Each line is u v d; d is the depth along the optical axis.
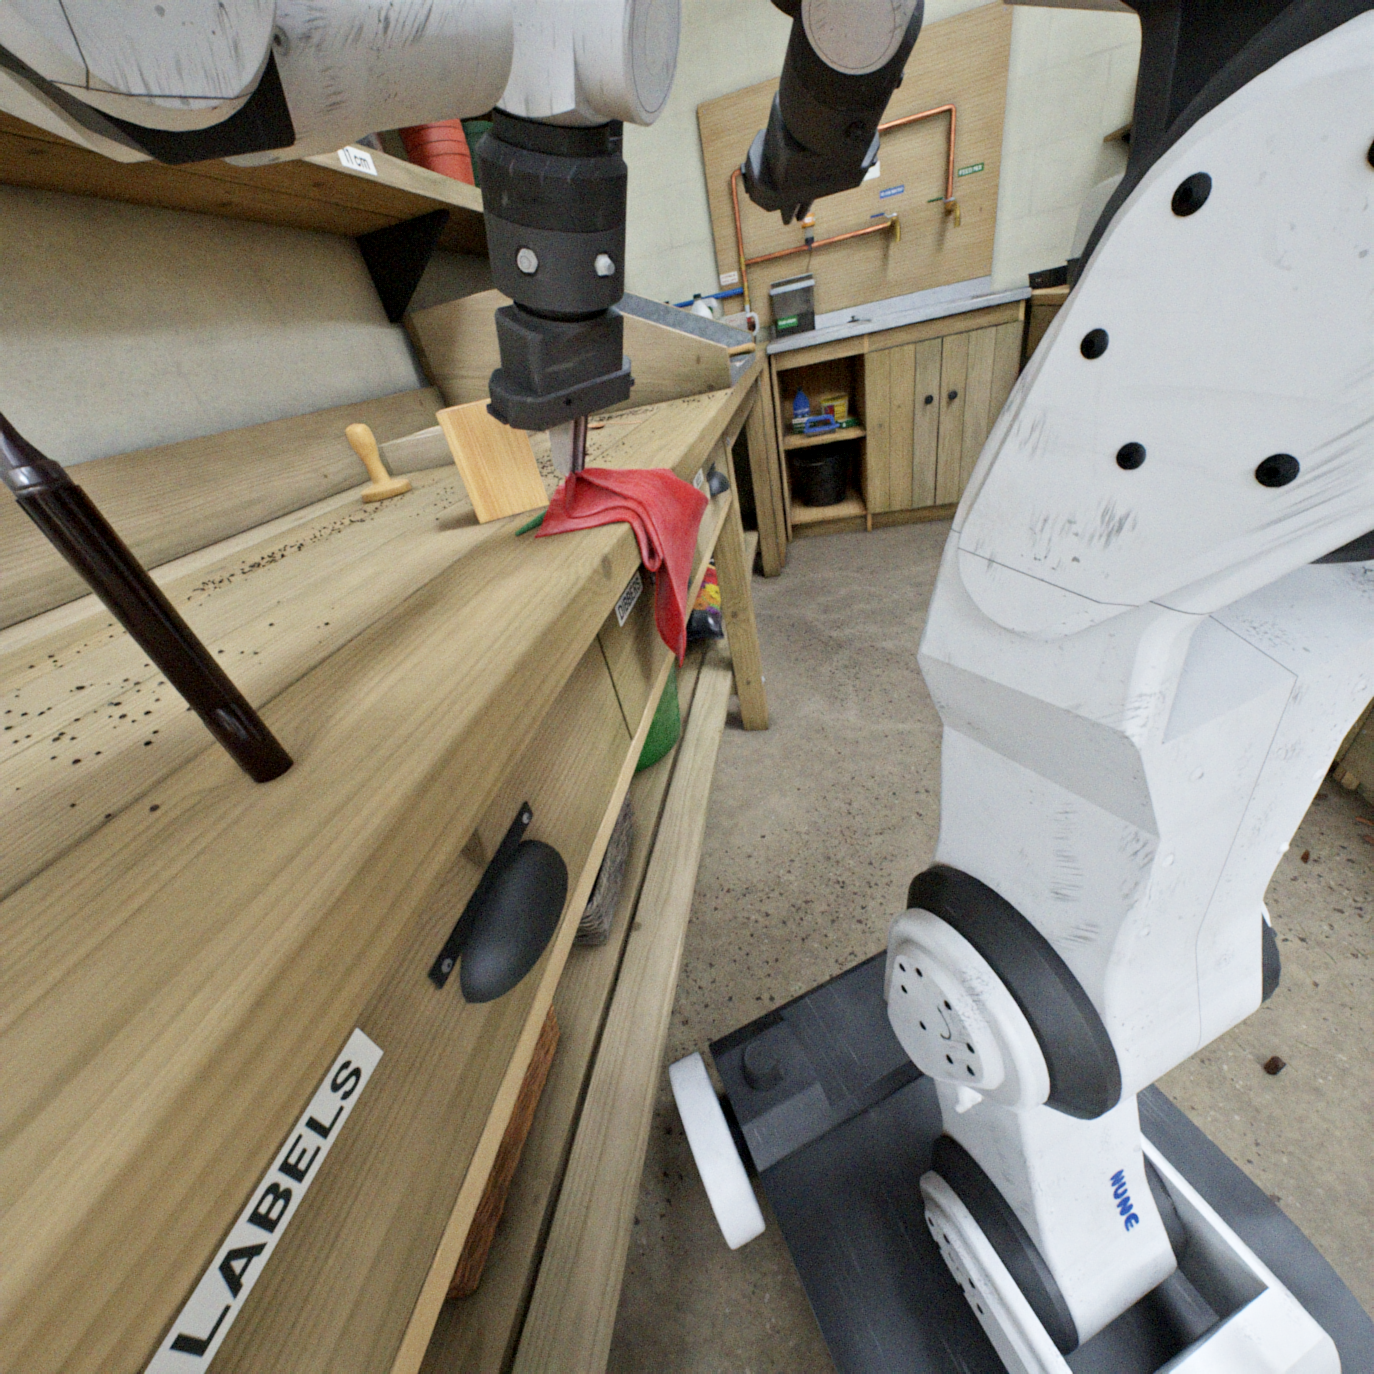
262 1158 0.136
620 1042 0.745
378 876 0.176
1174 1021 0.273
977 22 2.081
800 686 1.719
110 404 0.700
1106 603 0.152
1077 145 2.240
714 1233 0.722
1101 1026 0.267
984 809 0.293
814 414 2.863
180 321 0.785
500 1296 0.562
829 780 1.359
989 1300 0.428
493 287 1.594
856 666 1.750
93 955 0.159
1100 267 0.124
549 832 0.348
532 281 0.337
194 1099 0.123
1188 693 0.186
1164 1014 0.269
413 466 1.022
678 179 2.514
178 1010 0.138
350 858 0.172
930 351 2.229
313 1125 0.183
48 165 0.601
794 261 2.578
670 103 2.377
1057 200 2.340
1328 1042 0.759
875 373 2.304
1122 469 0.135
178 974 0.147
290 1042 0.145
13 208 0.625
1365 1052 0.743
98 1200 0.107
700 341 1.120
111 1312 0.107
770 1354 0.629
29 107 0.131
